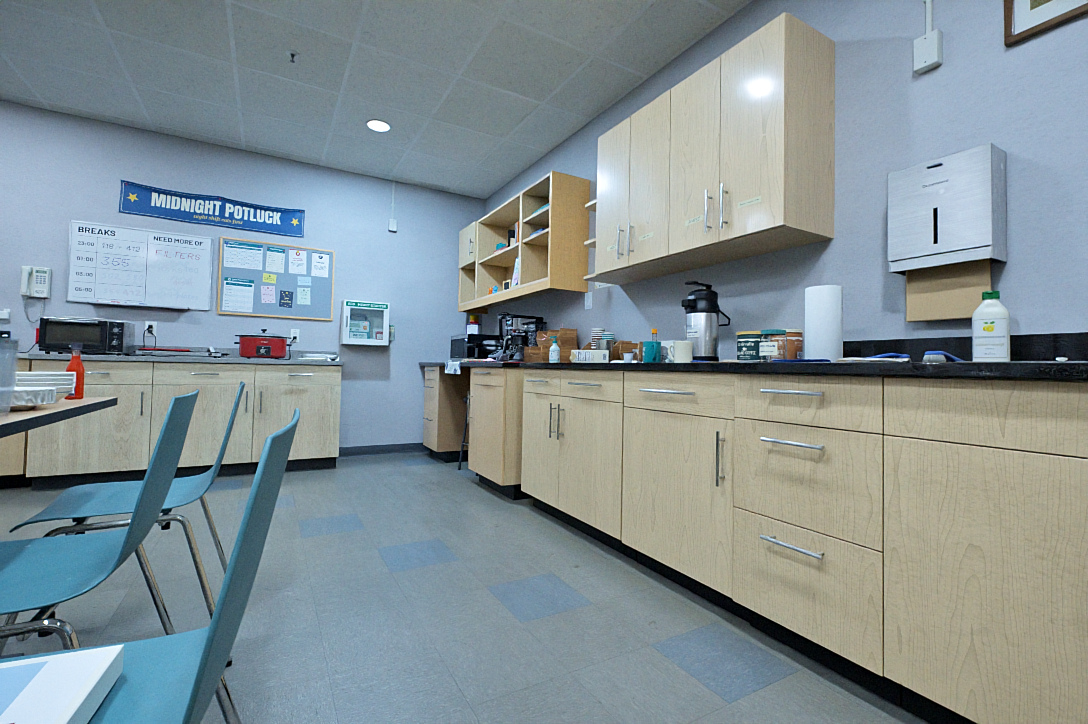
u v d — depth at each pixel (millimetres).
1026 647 1007
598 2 2403
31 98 3407
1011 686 1025
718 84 2110
